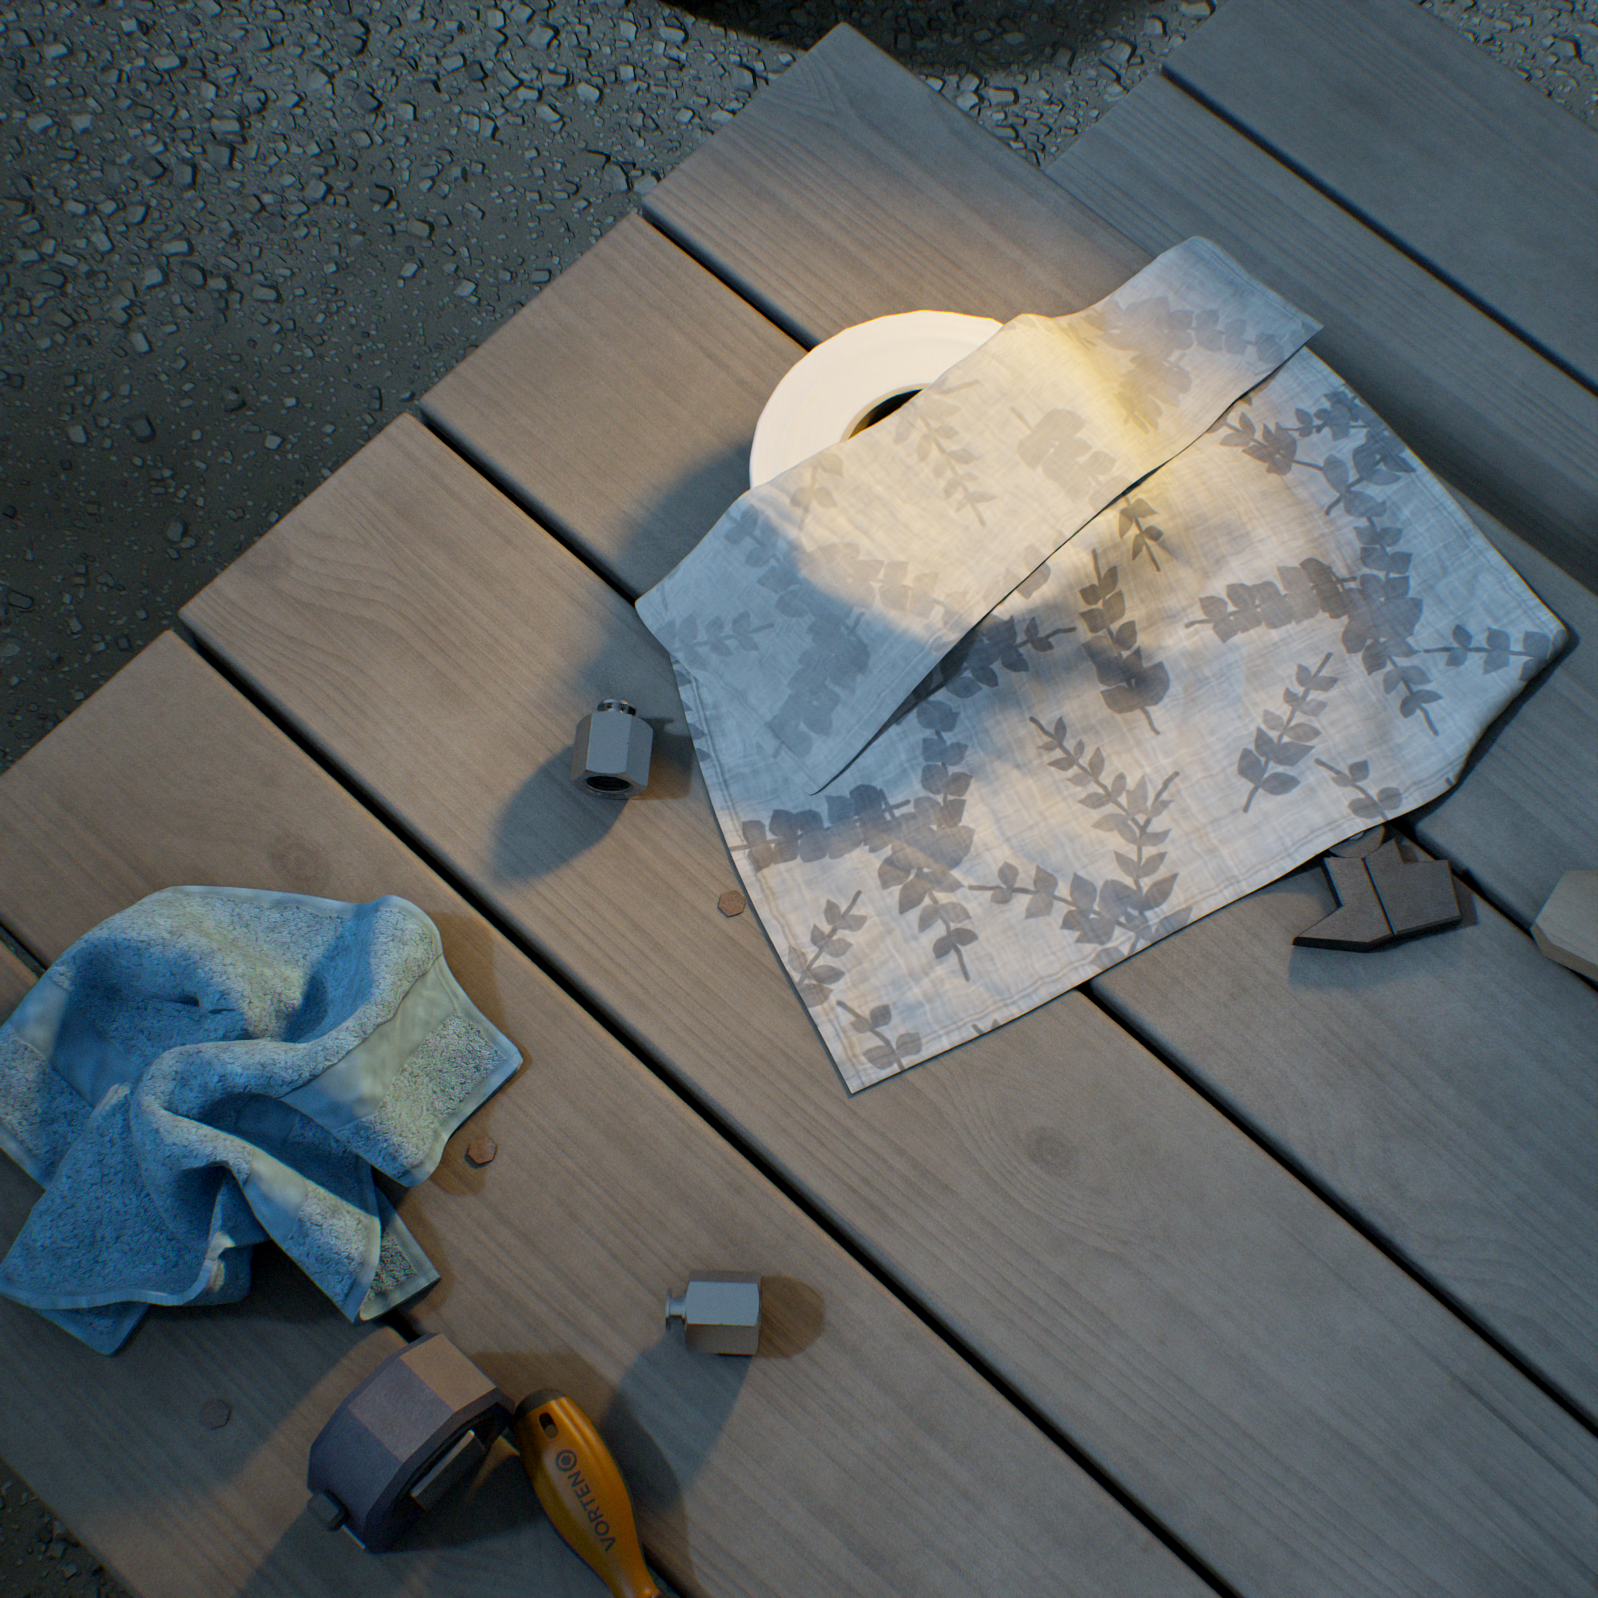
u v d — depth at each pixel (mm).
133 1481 1103
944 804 1201
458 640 1237
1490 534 1250
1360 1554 1086
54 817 1208
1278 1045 1163
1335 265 1664
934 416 1209
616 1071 1163
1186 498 1222
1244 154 1694
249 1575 1089
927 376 1222
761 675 1213
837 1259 1132
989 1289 1126
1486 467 1613
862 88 1344
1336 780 1194
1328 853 1186
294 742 1223
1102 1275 1128
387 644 1236
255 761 1217
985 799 1202
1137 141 1699
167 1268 1123
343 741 1219
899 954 1178
